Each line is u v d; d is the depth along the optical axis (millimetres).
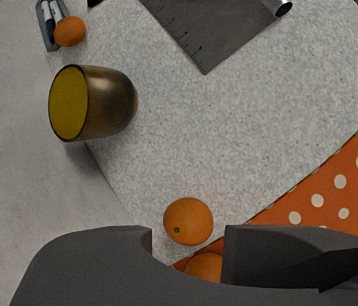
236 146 215
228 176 225
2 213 164
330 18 146
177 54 224
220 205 234
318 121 176
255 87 196
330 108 168
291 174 196
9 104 232
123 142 276
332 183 176
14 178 196
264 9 172
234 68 201
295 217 198
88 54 281
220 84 211
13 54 274
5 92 233
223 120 216
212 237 245
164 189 261
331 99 166
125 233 61
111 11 251
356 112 156
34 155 233
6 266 137
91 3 255
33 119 257
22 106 251
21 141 226
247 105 203
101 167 303
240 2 180
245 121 207
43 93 295
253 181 214
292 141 190
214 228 242
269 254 63
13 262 146
